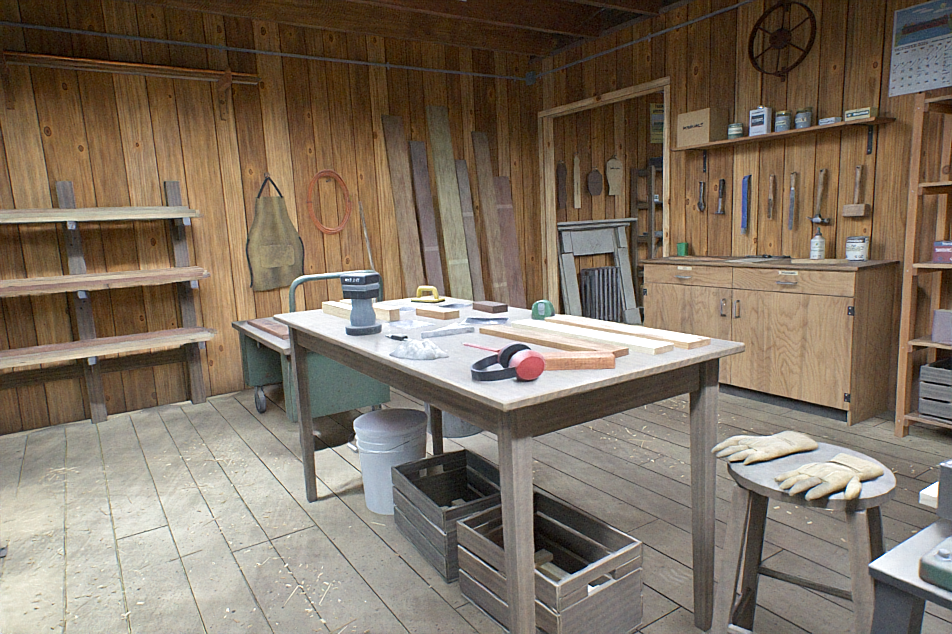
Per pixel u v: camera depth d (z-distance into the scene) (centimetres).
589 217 644.6
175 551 239.6
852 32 349.7
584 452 315.8
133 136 415.7
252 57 450.7
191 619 197.5
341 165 494.5
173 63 424.1
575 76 532.6
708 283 395.8
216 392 460.6
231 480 303.6
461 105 548.4
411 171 528.4
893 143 339.3
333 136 488.6
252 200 460.4
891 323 348.8
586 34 497.3
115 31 404.8
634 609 180.2
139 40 412.3
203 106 436.5
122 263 419.5
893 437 318.1
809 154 376.6
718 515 245.7
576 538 201.1
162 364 433.4
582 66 524.3
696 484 174.4
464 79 547.3
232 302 460.1
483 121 562.4
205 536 249.6
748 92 404.1
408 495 229.5
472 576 201.1
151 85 418.4
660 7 454.0
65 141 396.2
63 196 386.0
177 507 277.2
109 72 404.0
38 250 394.4
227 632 189.9
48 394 405.0
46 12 385.2
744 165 412.3
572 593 163.8
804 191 381.7
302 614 196.5
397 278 531.5
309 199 476.1
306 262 487.1
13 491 305.7
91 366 398.2
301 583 212.9
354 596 204.3
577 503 261.2
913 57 327.4
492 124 568.0
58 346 373.4
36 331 398.1
